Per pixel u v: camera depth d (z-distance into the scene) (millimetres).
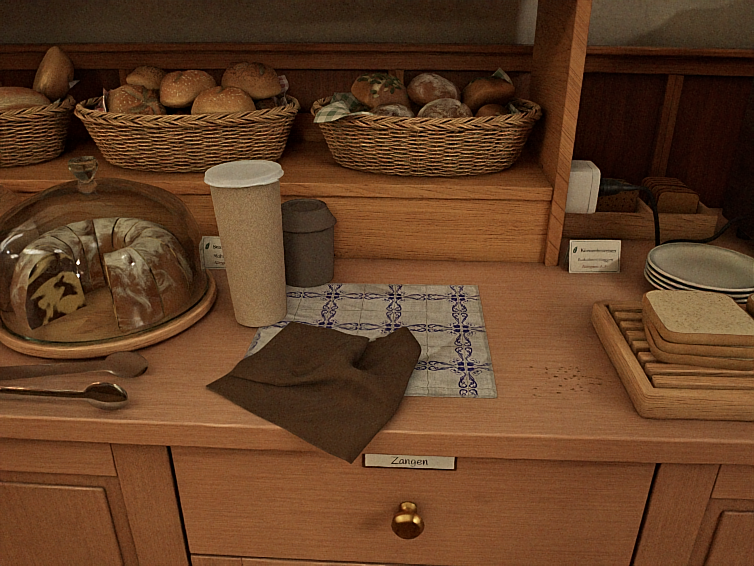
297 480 668
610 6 1087
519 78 1142
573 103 854
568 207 929
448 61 1121
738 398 608
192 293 838
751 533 673
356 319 805
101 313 788
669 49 1076
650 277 884
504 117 901
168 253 787
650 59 1101
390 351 716
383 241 965
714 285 828
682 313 675
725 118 1152
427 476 656
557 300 855
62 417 625
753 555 687
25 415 627
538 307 837
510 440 606
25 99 983
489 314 819
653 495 653
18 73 1182
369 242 967
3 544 741
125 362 682
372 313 819
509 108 1027
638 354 673
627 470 640
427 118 882
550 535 684
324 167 1002
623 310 763
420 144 930
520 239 953
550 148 935
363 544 704
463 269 945
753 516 663
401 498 671
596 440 601
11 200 889
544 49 989
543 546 691
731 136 1165
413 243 964
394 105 936
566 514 669
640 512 663
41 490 699
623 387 673
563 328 787
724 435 601
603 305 777
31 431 633
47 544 737
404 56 1121
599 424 617
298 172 976
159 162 959
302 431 608
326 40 1137
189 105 963
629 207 1097
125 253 748
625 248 1020
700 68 1102
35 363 712
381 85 966
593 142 1184
